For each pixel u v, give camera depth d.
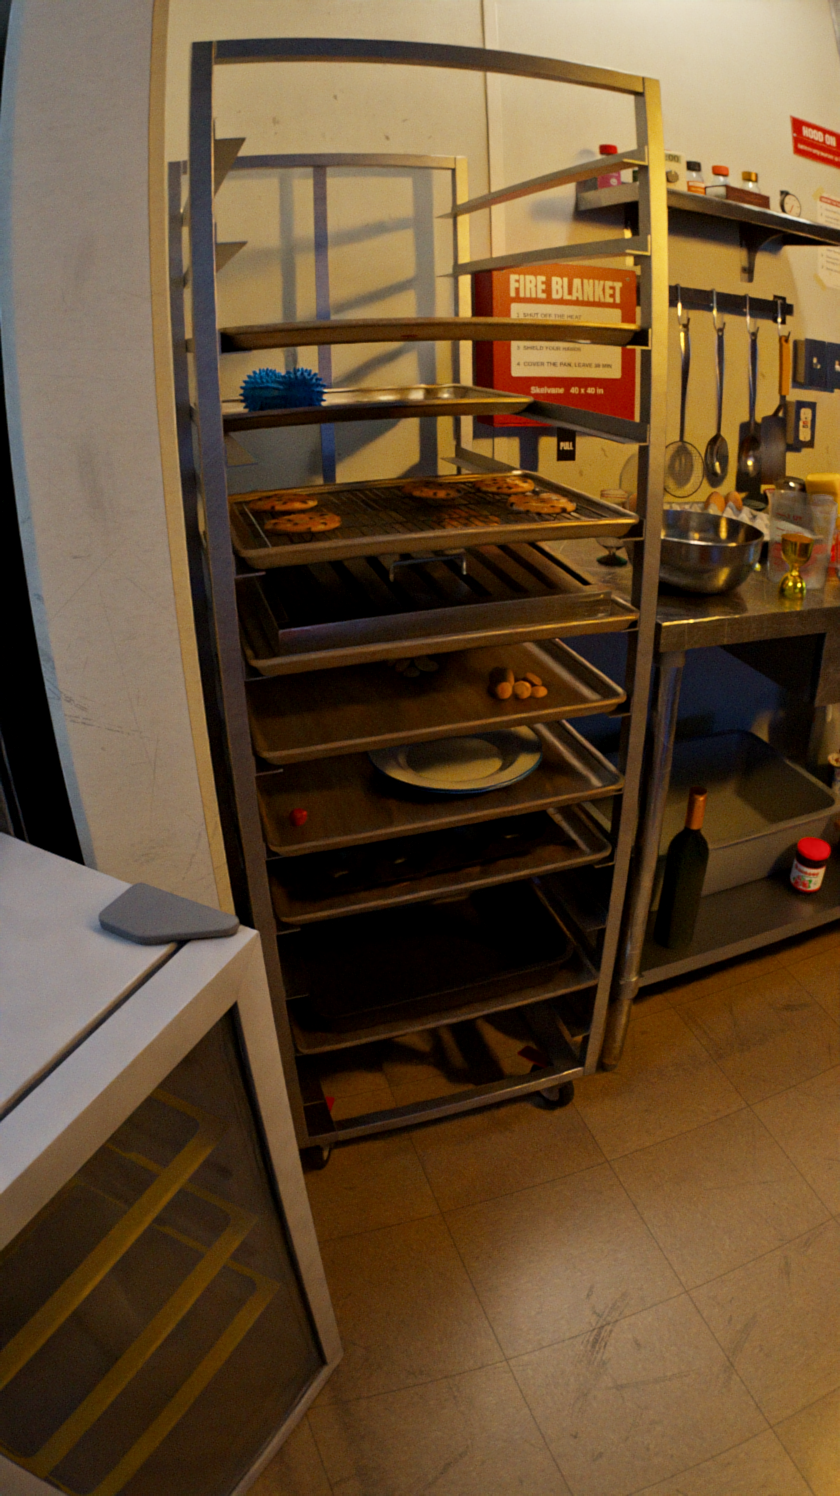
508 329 0.834
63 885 0.685
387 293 1.423
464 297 1.380
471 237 1.413
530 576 1.044
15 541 1.132
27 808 1.003
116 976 0.587
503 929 1.403
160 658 0.784
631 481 1.727
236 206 1.273
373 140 1.278
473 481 1.203
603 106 1.340
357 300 1.414
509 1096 1.347
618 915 1.230
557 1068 1.375
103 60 0.520
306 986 1.206
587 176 0.880
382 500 1.166
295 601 0.974
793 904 1.577
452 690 1.147
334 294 1.397
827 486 1.380
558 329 0.847
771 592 1.221
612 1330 1.046
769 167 1.476
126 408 0.677
